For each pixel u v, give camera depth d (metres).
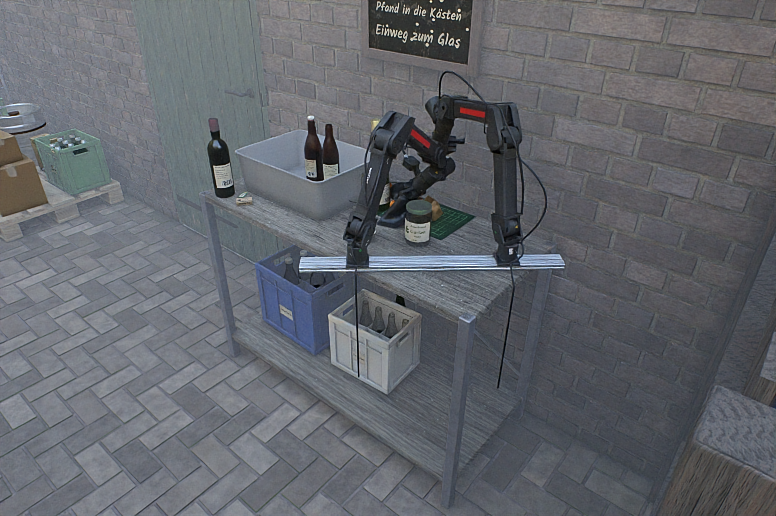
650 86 1.440
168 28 2.787
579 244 1.774
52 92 4.161
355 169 1.928
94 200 3.938
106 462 2.025
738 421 0.625
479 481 1.975
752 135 1.334
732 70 1.306
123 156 3.790
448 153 1.859
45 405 2.260
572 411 2.085
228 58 2.566
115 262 3.221
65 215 3.640
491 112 1.476
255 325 2.508
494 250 1.747
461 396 1.579
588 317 1.863
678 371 1.728
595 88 1.536
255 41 2.392
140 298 2.916
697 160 1.441
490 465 2.038
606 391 1.948
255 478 1.977
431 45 1.798
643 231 1.617
